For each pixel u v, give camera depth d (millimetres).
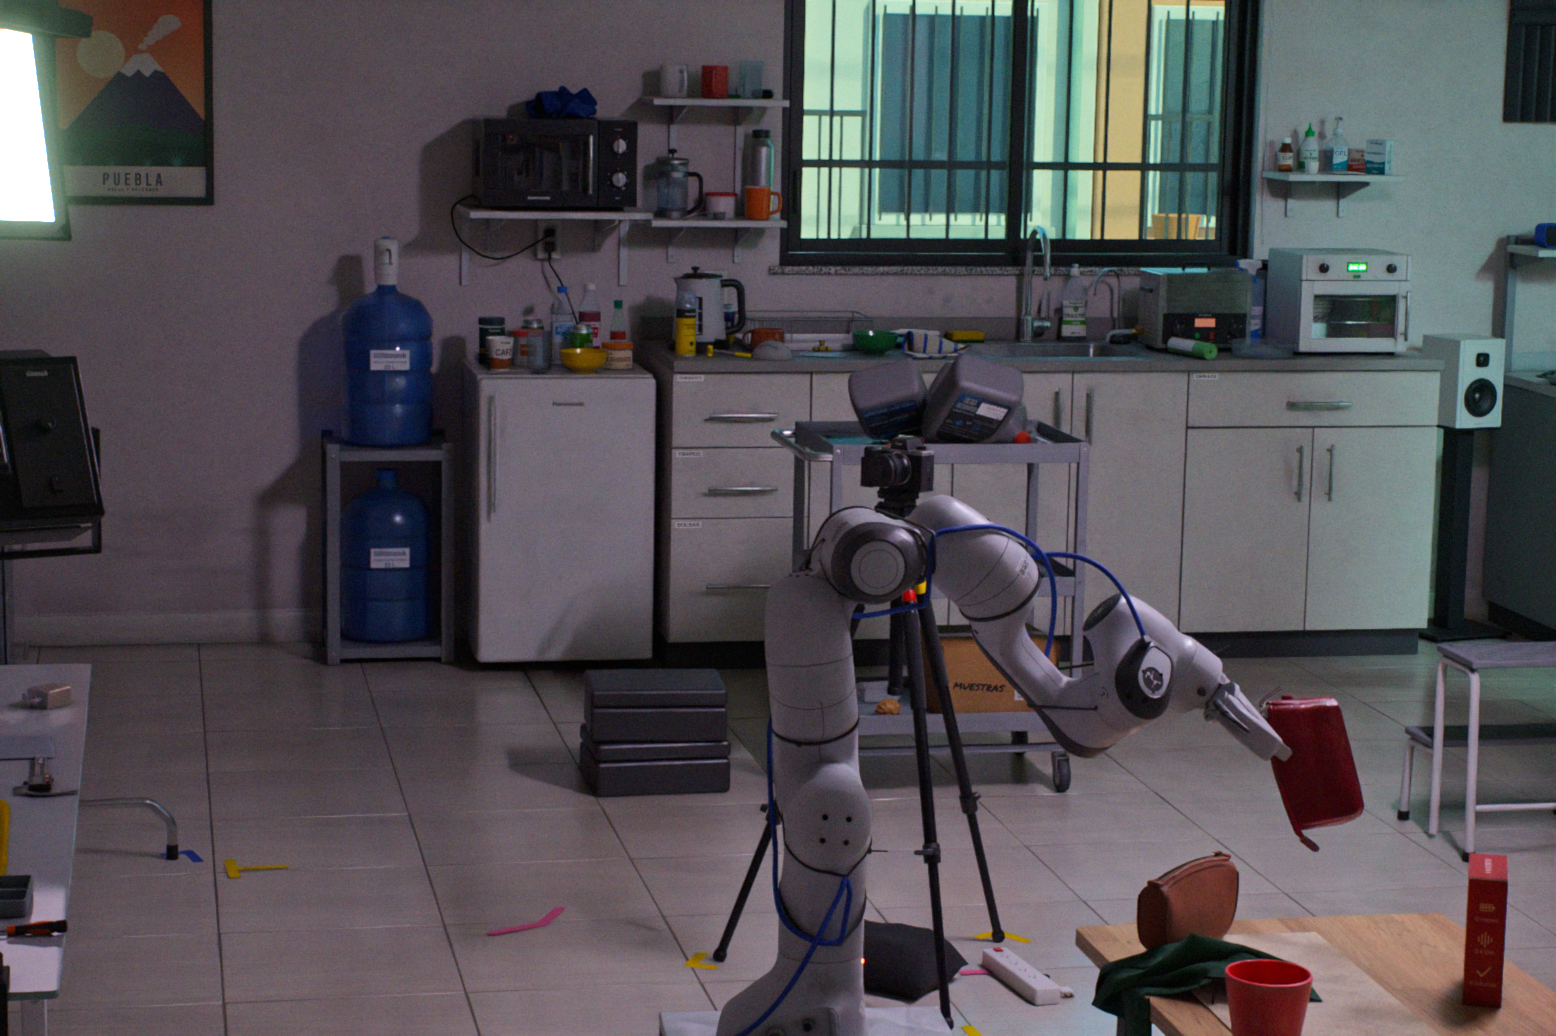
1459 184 9679
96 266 8904
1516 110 9630
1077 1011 5850
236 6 8867
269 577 9142
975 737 8103
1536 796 7590
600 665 8919
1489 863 4003
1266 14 9470
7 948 3604
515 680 8693
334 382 9090
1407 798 7319
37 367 3417
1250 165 9594
